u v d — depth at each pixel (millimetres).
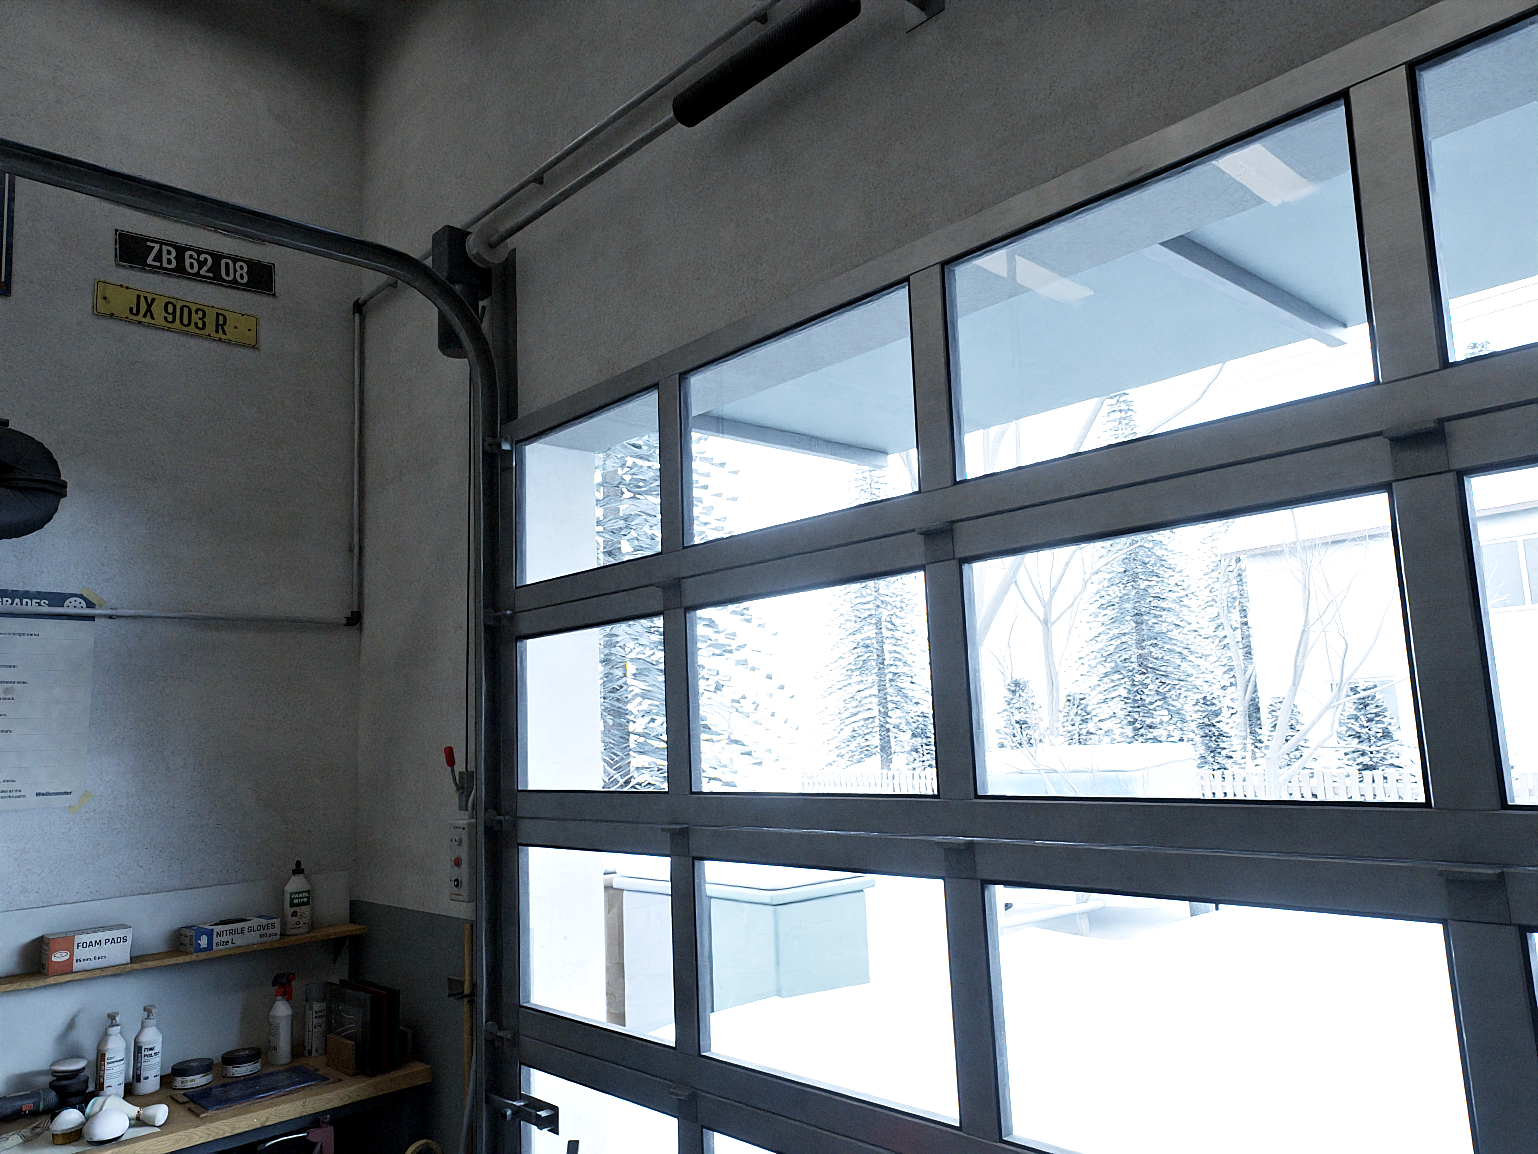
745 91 2358
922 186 2069
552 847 2740
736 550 2303
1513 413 1314
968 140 1997
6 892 3030
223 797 3418
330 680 3681
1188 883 1560
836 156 2239
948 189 2023
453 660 3276
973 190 1981
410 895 3376
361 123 4017
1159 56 1735
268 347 3686
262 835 3479
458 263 3122
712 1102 2252
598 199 2864
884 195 2137
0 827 3039
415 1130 3114
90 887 3159
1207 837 1545
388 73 3871
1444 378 1369
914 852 1914
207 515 3490
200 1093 2967
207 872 3362
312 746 3615
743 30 2478
